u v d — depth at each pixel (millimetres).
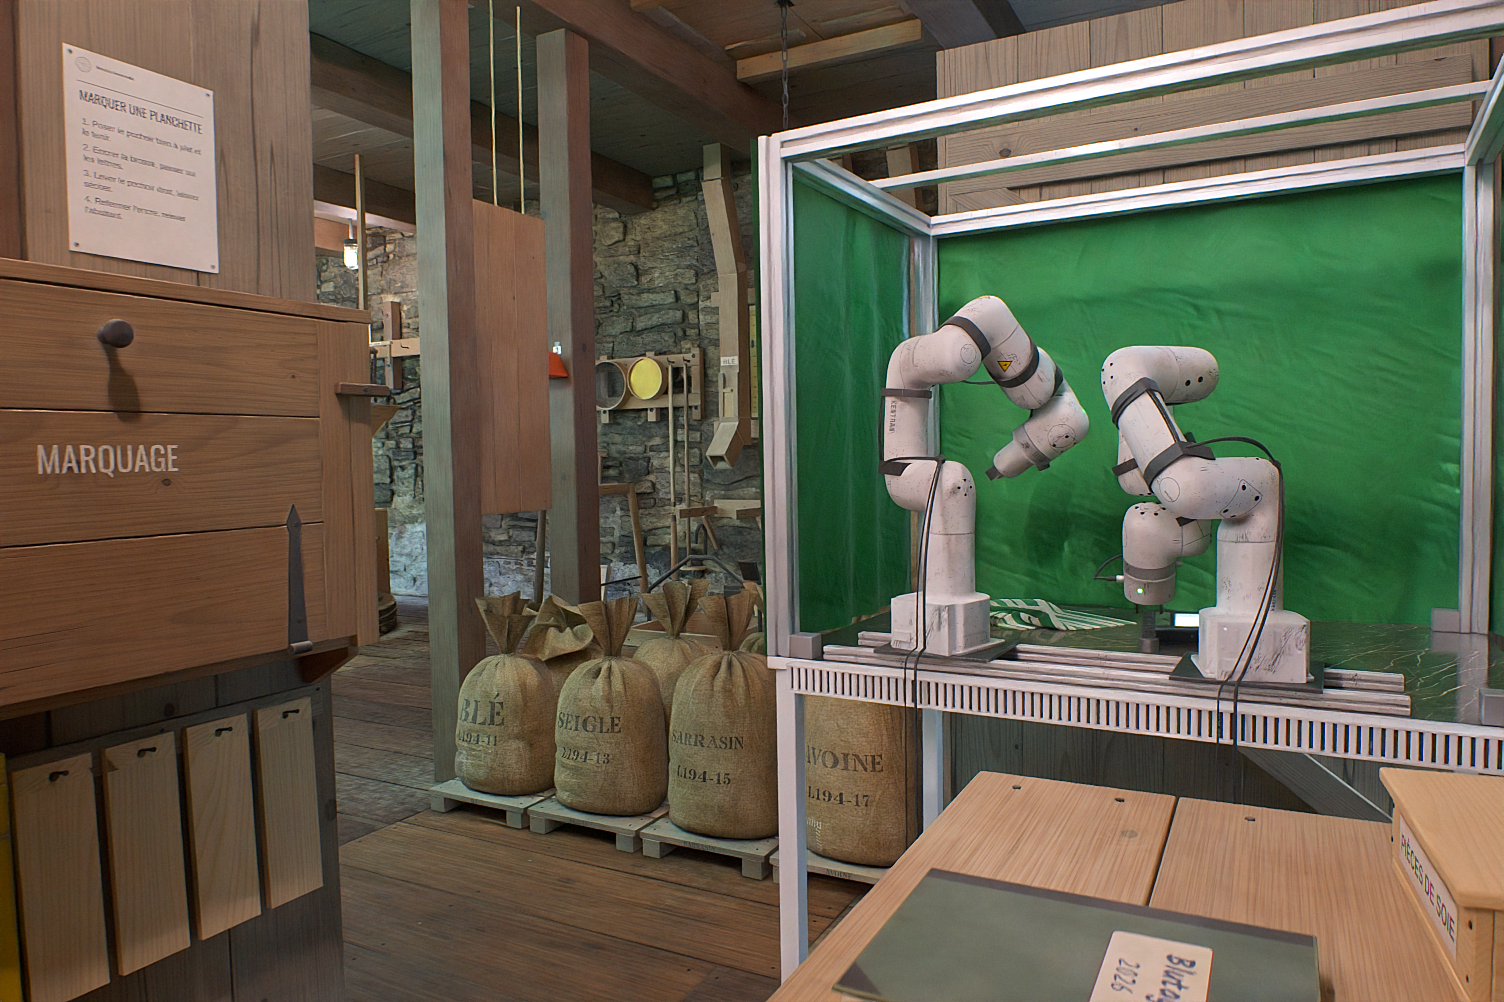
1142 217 1931
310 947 1544
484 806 3272
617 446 7345
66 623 1091
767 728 2750
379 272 8452
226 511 1260
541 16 3946
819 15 4575
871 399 1962
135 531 1158
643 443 7264
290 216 1507
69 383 1091
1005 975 497
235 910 1395
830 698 2565
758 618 3728
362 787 3478
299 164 1520
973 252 2109
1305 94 1866
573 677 3054
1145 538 1450
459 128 3433
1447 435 1697
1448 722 1123
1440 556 1716
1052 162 1710
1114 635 1700
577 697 2966
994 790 845
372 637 1468
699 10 4498
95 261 1254
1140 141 1620
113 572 1136
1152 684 1302
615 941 2337
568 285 4101
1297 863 681
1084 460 2023
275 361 1320
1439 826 563
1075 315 2008
